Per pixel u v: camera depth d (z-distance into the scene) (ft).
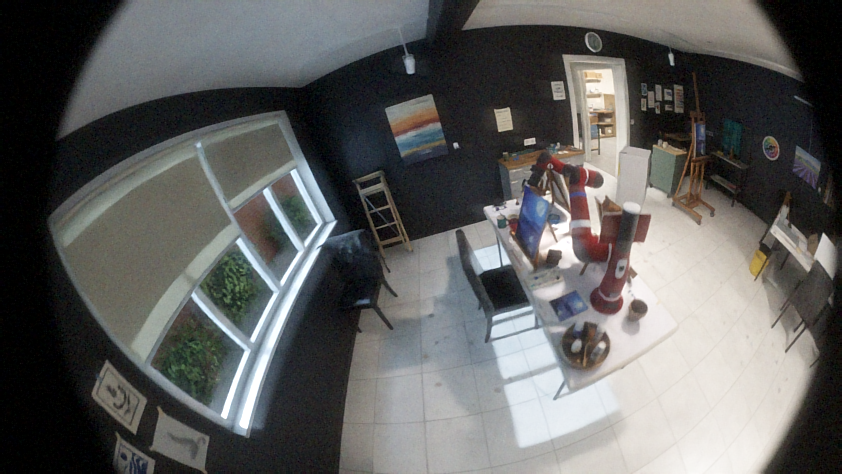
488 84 7.783
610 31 5.768
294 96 6.512
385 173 9.628
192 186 2.724
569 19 5.140
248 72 3.246
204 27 0.943
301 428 3.384
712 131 6.011
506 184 9.533
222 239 3.472
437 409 4.782
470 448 3.748
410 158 9.240
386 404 5.140
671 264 5.499
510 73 7.510
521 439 3.609
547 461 2.961
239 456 1.596
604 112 17.779
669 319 2.507
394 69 7.199
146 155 1.440
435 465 3.533
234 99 3.533
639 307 2.854
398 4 3.334
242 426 2.119
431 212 10.890
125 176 1.017
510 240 5.686
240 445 1.776
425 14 4.302
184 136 2.273
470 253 4.922
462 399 4.867
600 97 17.016
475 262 5.133
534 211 4.432
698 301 3.951
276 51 3.152
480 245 9.822
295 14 2.172
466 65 7.303
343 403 5.215
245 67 2.933
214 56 1.754
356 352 6.848
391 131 8.635
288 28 2.514
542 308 3.825
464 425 4.274
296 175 7.123
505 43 6.746
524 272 4.681
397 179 9.836
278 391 3.369
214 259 3.158
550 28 6.188
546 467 2.850
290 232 6.281
